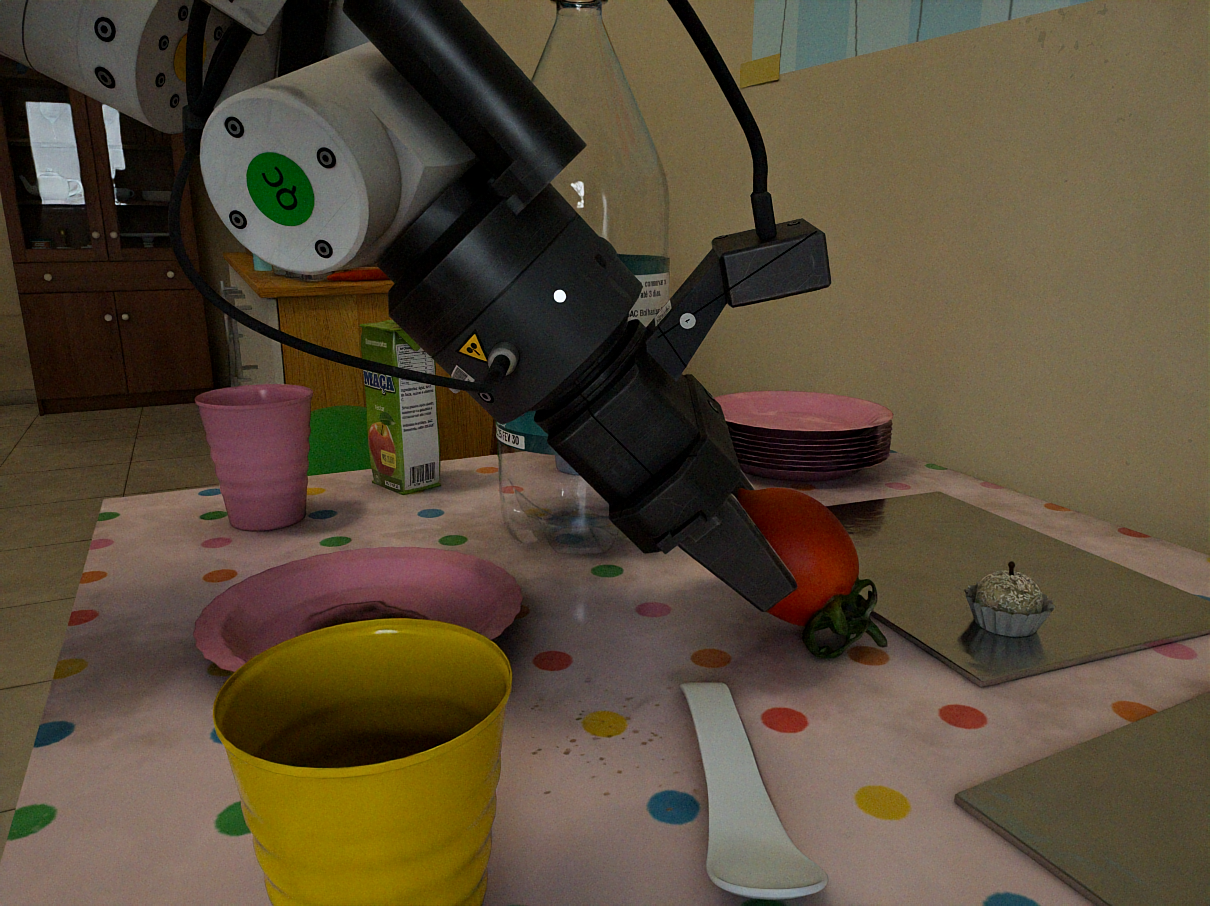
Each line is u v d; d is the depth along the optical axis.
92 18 0.322
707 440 0.353
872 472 0.685
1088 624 0.422
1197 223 0.525
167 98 0.352
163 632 0.419
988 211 0.661
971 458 0.702
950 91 0.681
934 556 0.506
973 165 0.669
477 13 1.673
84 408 4.283
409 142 0.317
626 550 0.524
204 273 4.652
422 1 0.306
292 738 0.235
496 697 0.229
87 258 4.096
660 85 1.080
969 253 0.681
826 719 0.348
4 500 2.952
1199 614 0.433
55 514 2.815
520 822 0.289
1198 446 0.539
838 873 0.267
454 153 0.336
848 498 0.621
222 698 0.209
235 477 0.539
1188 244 0.531
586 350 0.344
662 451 0.358
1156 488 0.566
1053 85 0.601
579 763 0.320
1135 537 0.547
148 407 4.381
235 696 0.215
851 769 0.317
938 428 0.730
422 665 0.247
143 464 3.382
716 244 0.370
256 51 0.374
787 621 0.413
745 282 0.351
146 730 0.339
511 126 0.320
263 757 0.225
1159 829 0.281
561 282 0.339
